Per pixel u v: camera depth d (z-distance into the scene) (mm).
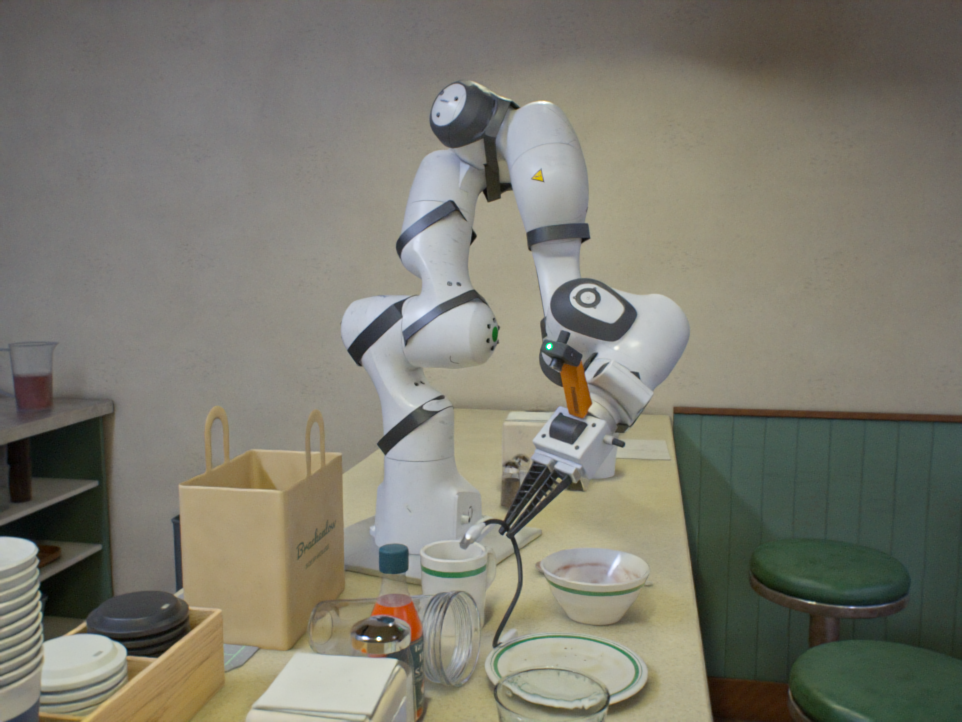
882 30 2378
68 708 755
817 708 1439
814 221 2471
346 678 676
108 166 2862
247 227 2796
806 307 2504
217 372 2879
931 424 2477
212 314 2857
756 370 2551
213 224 2817
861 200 2441
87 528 3014
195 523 1045
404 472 1353
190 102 2781
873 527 2541
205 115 2777
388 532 1372
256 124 2748
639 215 2560
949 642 2541
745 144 2480
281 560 1028
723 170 2500
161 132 2812
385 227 2710
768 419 2560
